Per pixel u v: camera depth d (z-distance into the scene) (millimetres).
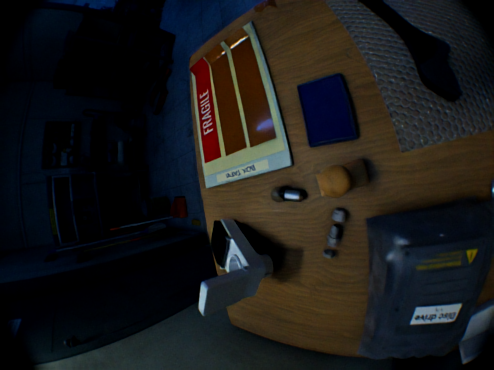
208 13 1448
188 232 1741
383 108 168
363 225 195
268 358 250
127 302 614
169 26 2011
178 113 1781
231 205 323
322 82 200
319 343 229
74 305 476
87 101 1999
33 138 1253
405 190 161
